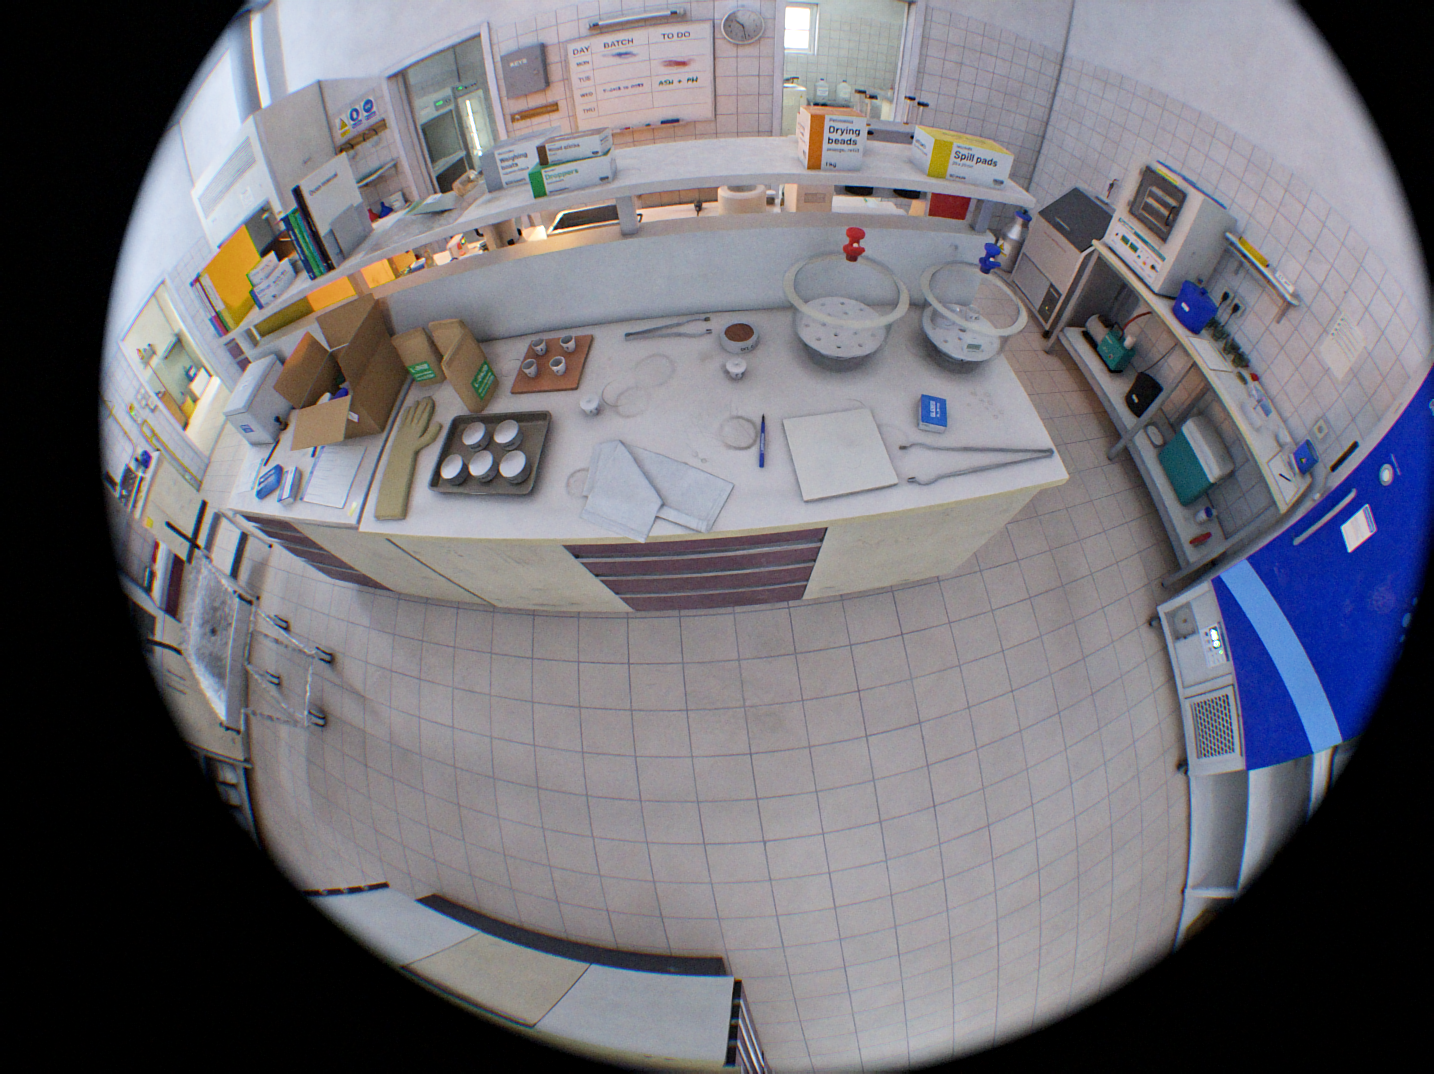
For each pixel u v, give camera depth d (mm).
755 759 1160
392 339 866
